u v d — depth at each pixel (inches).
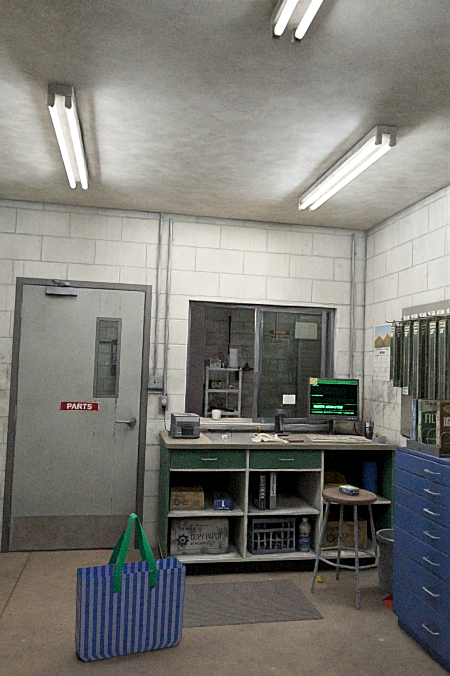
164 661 104.24
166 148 122.54
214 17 76.17
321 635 116.63
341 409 172.15
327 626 120.84
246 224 179.45
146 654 106.55
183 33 80.07
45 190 155.44
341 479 171.39
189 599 131.98
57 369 165.93
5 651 105.88
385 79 90.70
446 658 102.19
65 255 168.07
